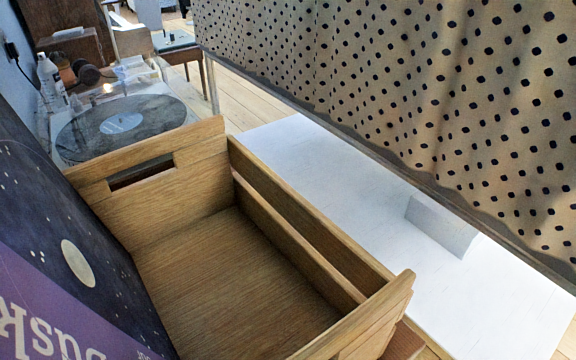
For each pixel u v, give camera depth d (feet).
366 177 4.925
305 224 1.310
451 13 1.523
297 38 2.653
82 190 1.301
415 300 3.263
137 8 14.712
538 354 2.671
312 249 1.409
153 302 1.397
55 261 0.688
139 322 1.024
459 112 1.714
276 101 8.681
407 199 4.528
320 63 2.517
